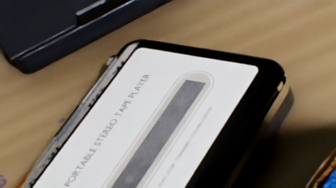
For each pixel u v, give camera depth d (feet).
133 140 1.081
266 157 1.104
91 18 1.323
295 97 1.162
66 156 1.098
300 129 1.120
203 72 1.130
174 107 1.101
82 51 1.374
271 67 1.103
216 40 1.293
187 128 1.067
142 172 1.039
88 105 1.153
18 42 1.349
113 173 1.052
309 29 1.248
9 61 1.414
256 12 1.311
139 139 1.080
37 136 1.265
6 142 1.276
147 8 1.379
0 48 1.447
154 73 1.158
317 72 1.182
